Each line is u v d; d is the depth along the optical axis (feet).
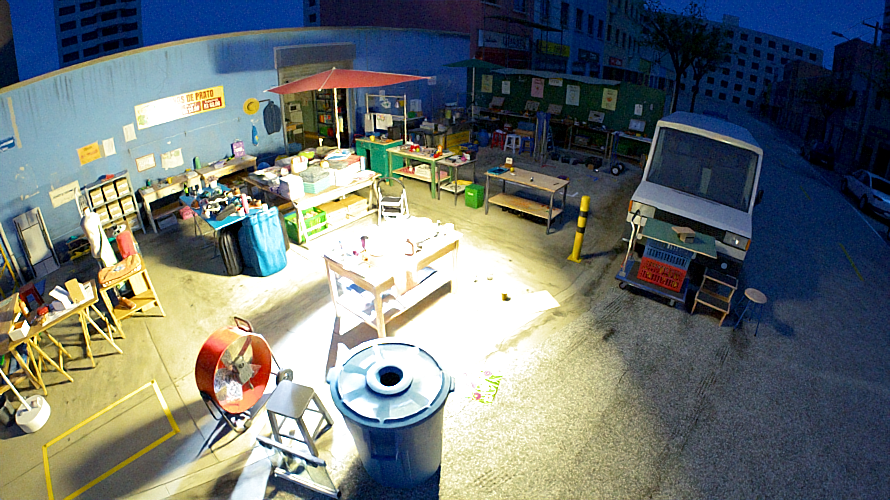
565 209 21.298
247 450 7.738
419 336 11.870
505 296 13.442
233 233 14.821
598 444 8.270
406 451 6.353
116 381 8.762
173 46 16.723
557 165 29.466
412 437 6.169
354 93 29.580
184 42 17.017
